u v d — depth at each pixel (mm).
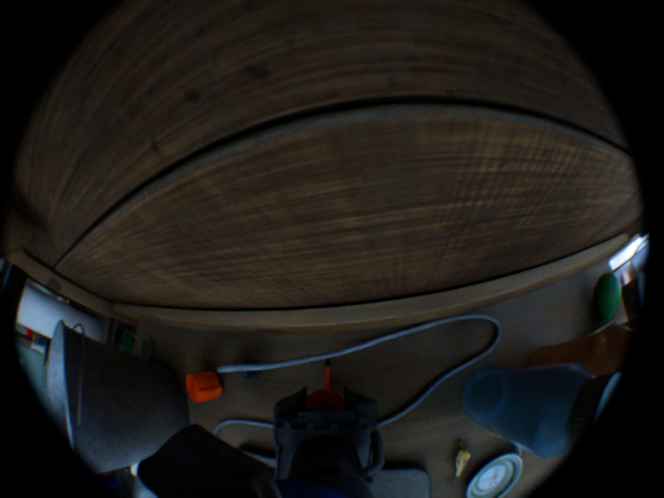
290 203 78
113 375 135
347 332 271
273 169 63
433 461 134
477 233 99
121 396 124
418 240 105
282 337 286
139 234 89
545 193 64
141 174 55
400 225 92
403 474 122
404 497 98
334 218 87
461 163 58
